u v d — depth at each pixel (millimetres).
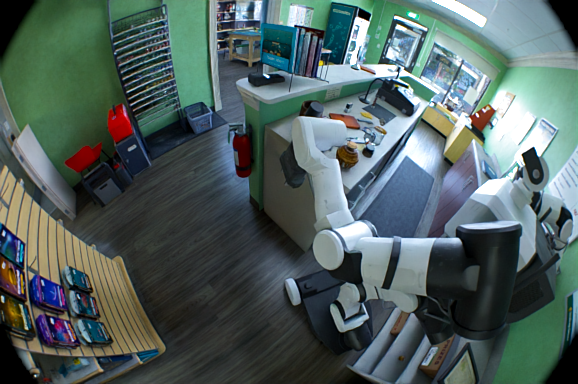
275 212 1491
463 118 2414
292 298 1206
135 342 566
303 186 1010
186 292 1137
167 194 1621
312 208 1058
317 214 387
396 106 1450
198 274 1244
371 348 937
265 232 1552
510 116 1207
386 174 2212
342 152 779
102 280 667
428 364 454
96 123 1256
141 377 572
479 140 2020
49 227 355
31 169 464
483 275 118
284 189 1183
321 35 702
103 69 964
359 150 942
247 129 1065
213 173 1858
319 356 981
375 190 2013
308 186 976
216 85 2291
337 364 941
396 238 266
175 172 1798
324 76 1044
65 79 610
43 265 219
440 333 323
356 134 1035
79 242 611
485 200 202
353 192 952
